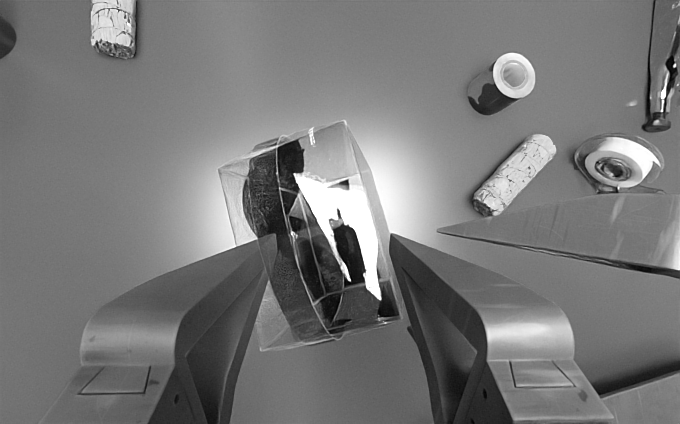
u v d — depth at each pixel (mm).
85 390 63
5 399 293
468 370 100
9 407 293
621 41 422
